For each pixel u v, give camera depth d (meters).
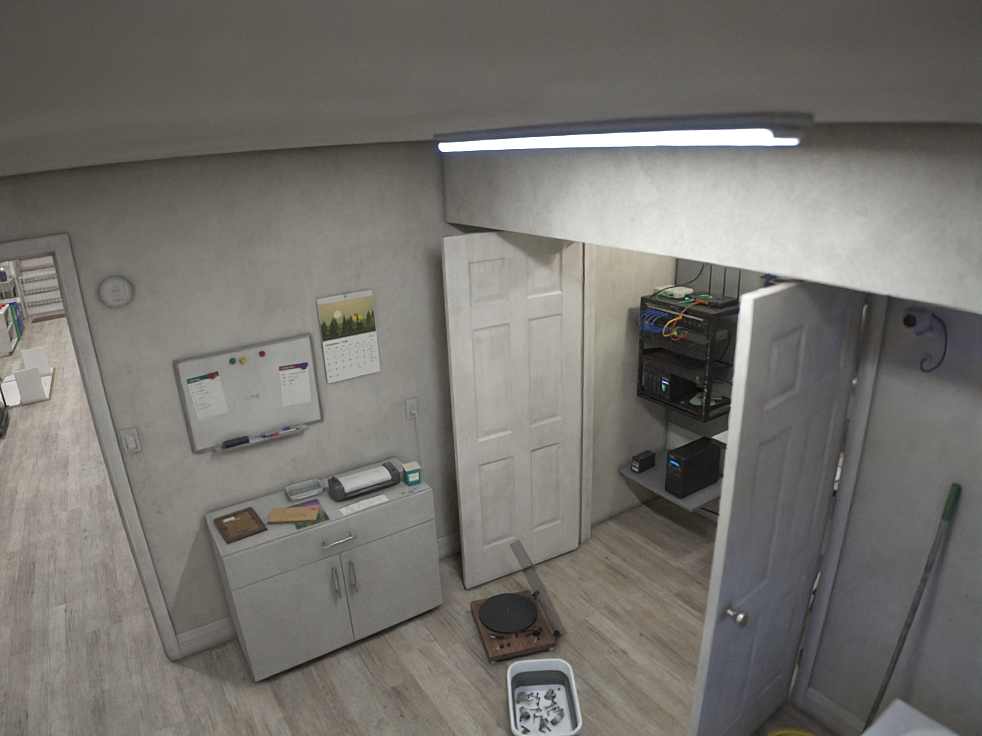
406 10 0.218
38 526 4.166
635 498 4.173
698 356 3.276
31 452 5.326
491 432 3.232
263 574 2.668
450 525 3.736
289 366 2.929
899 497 2.041
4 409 6.081
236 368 2.795
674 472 3.573
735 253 1.783
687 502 3.548
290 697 2.775
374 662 2.977
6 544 3.949
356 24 0.236
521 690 2.748
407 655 3.017
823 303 1.799
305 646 2.885
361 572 2.945
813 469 2.070
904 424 1.979
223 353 2.742
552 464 3.483
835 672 2.392
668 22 0.254
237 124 0.784
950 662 1.967
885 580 2.139
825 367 1.928
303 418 3.037
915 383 1.921
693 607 3.237
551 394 3.338
